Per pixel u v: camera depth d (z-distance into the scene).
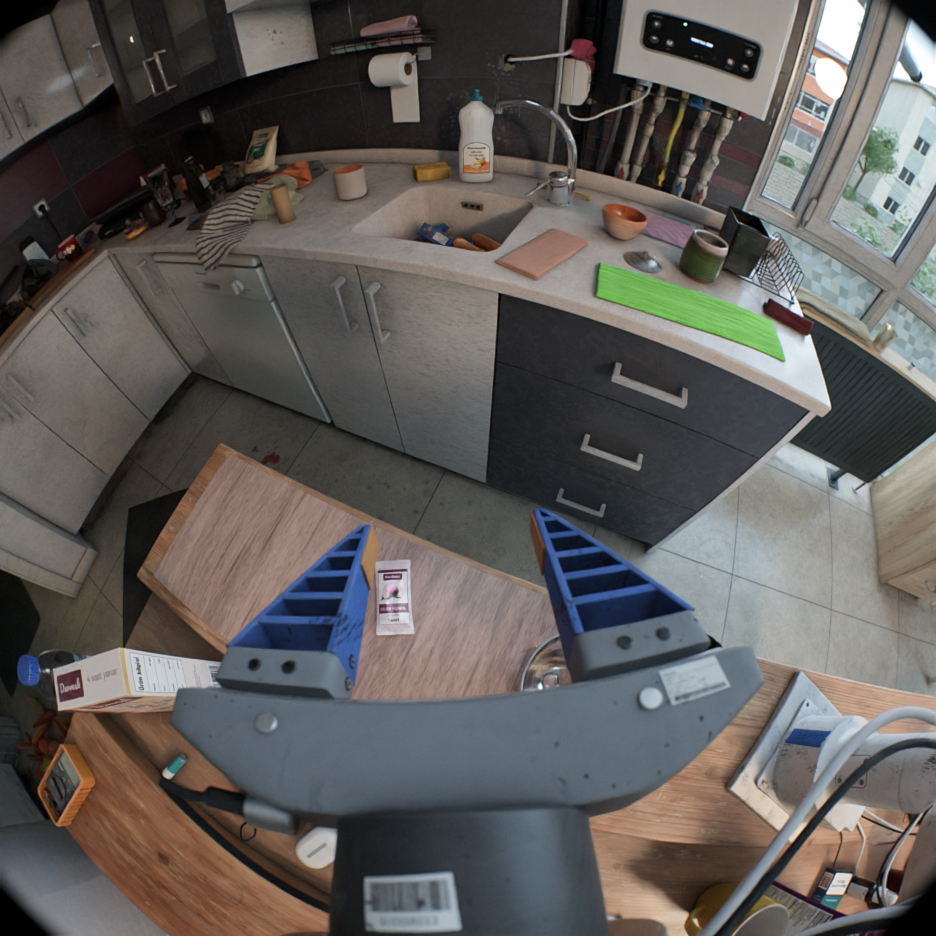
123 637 1.062
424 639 0.382
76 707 0.188
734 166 0.772
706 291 0.609
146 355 1.351
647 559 1.250
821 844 0.193
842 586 1.118
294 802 0.055
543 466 1.071
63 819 0.181
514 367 0.794
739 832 0.237
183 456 1.494
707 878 0.229
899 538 1.041
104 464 1.286
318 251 0.685
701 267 0.590
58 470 1.047
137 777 0.265
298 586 0.125
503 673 0.363
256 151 0.981
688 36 0.398
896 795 0.106
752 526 1.291
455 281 0.637
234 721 0.070
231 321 1.081
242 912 0.192
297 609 0.120
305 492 0.472
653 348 0.600
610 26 0.572
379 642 0.380
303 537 0.441
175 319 1.242
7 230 0.683
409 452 1.358
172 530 0.442
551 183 0.725
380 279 0.723
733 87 0.451
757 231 0.577
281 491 0.472
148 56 0.459
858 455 1.154
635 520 1.103
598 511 1.153
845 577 1.136
